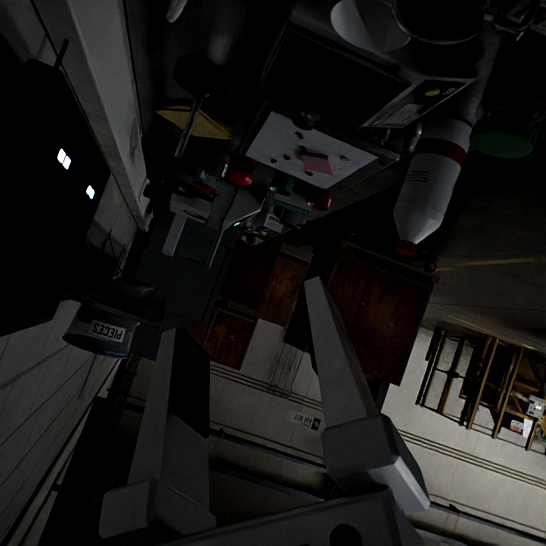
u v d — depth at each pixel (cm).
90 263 165.8
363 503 10.9
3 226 48.6
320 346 14.3
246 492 1375.2
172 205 198.9
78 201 74.8
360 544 10.4
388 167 124.6
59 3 54.7
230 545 11.5
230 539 11.6
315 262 690.3
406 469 11.7
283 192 163.9
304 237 756.4
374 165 120.5
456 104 87.3
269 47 90.4
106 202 153.1
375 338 602.6
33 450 203.9
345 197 160.8
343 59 72.8
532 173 310.0
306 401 1404.9
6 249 51.7
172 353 16.8
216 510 1360.2
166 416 15.1
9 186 48.3
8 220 49.2
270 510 1387.1
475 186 357.6
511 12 62.1
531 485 1531.7
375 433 11.6
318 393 1413.9
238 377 1372.6
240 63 99.8
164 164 204.8
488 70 75.6
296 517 11.3
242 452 1373.7
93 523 1303.0
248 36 89.4
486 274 592.8
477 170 331.6
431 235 513.0
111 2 67.9
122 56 84.2
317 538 10.8
